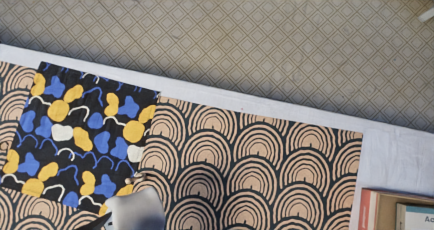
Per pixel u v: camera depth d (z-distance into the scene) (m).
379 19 1.551
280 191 0.711
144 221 0.400
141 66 1.506
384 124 0.737
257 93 1.496
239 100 0.741
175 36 1.527
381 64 1.521
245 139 0.725
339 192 0.712
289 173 0.716
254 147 0.723
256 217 0.703
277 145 0.724
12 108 0.728
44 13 1.535
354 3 1.561
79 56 1.509
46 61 0.747
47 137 0.719
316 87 1.503
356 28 1.544
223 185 0.711
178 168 0.715
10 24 1.526
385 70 1.518
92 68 0.746
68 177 0.708
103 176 0.709
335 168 0.719
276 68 1.512
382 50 1.531
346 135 0.729
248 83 1.501
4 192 0.703
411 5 1.563
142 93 0.735
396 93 1.504
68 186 0.705
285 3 1.556
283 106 0.740
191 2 1.551
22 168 0.709
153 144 0.721
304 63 1.517
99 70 0.746
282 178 0.715
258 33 1.534
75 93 0.733
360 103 1.495
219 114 0.732
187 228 0.698
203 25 1.536
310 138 0.727
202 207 0.704
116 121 0.726
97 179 0.708
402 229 0.673
